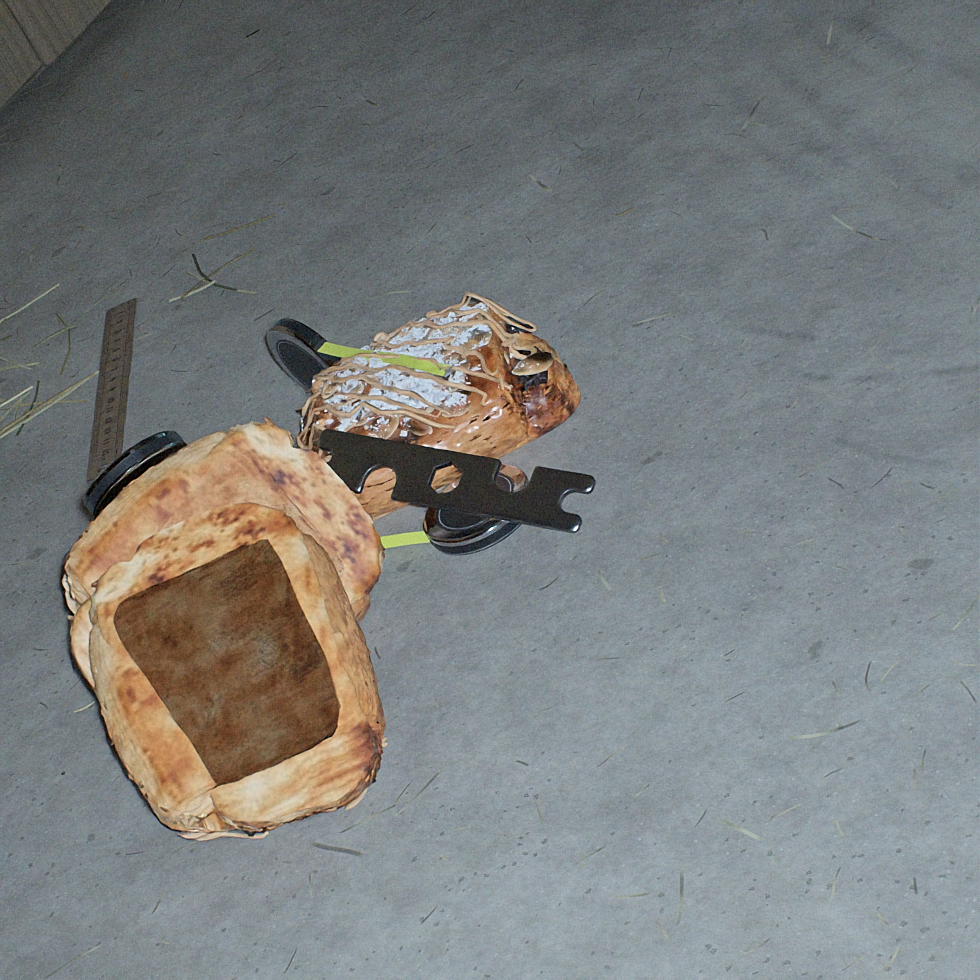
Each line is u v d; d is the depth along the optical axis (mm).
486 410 1100
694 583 990
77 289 1449
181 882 987
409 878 930
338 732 962
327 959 915
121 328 1383
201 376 1302
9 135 1680
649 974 840
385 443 1099
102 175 1561
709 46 1338
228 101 1564
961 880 812
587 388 1133
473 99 1414
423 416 1103
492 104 1399
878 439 1010
